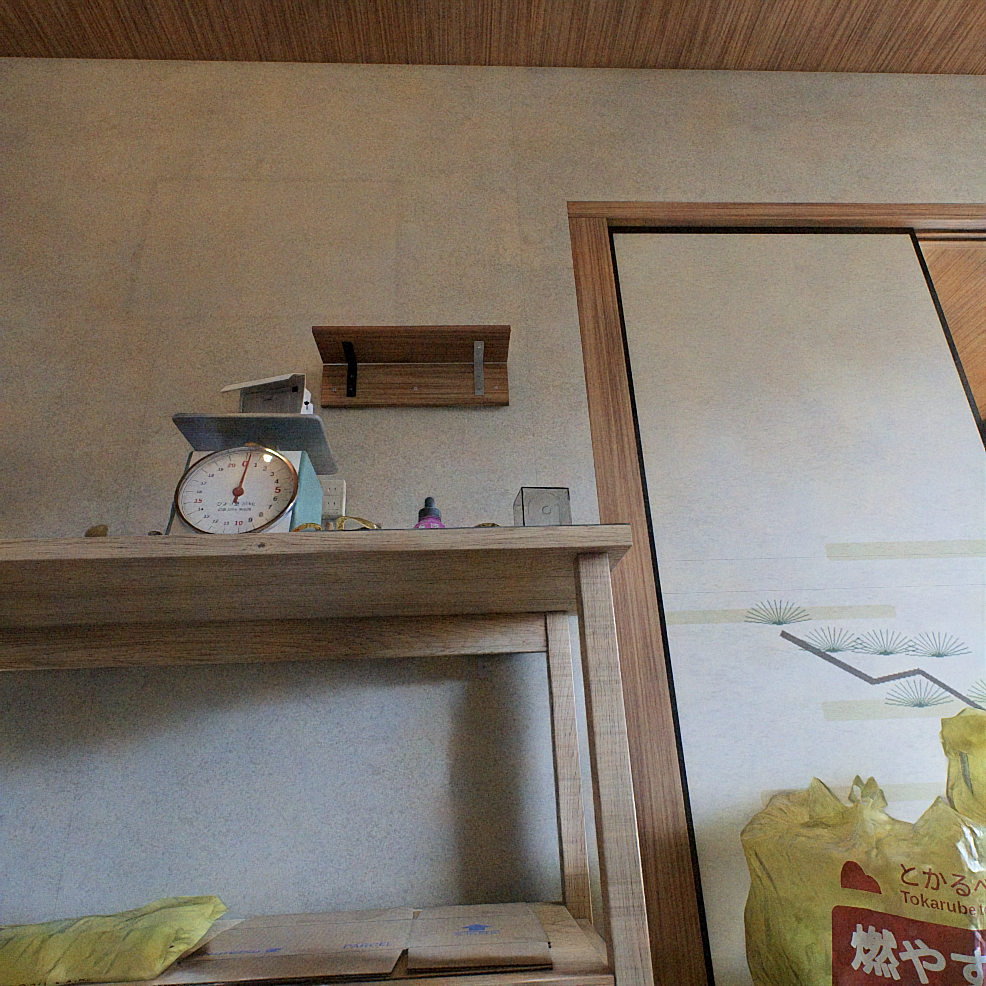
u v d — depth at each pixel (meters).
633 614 1.443
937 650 1.482
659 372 1.725
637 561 1.490
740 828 1.326
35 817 1.244
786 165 1.980
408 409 1.608
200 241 1.771
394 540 0.948
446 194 1.874
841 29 2.022
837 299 1.843
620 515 1.530
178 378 1.611
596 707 0.903
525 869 1.249
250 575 1.027
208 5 1.886
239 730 1.317
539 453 1.580
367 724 1.333
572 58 2.072
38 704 1.318
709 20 1.981
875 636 1.487
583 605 0.956
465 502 1.524
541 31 1.991
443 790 1.294
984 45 2.087
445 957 0.851
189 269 1.735
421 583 1.116
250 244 1.775
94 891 1.204
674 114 2.040
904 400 1.728
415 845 1.256
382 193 1.864
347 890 1.223
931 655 1.477
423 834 1.263
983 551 1.577
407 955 0.891
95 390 1.588
